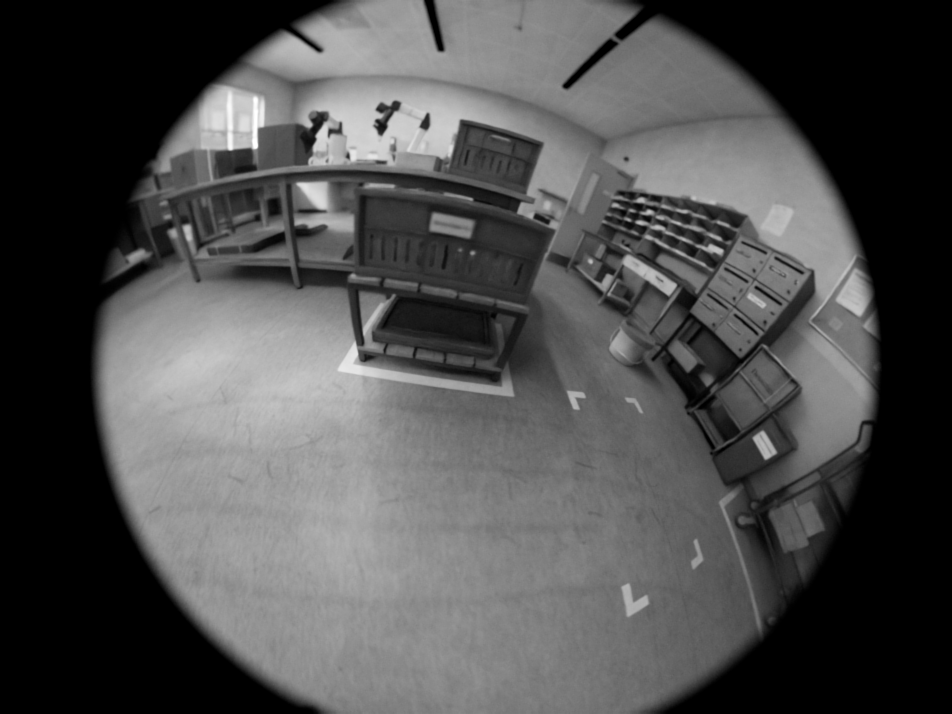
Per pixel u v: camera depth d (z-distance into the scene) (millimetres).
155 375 319
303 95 1421
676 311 1777
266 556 255
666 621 284
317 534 362
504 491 619
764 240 754
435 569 400
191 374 439
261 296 920
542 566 455
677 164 1430
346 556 353
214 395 455
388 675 155
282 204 683
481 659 232
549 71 1263
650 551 504
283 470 436
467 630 290
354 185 3153
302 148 619
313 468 483
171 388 350
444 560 424
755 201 724
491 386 943
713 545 503
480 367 892
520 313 715
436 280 631
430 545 446
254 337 709
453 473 623
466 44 961
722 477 835
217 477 308
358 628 227
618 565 466
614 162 2588
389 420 690
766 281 672
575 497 648
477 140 644
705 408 1344
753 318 794
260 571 220
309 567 292
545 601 374
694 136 1052
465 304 680
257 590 181
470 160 712
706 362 1404
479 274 658
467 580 396
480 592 376
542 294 2011
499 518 549
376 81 1671
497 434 774
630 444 897
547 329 1488
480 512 551
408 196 441
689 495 719
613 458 813
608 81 1078
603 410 1027
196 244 1078
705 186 1178
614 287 2367
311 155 730
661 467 826
